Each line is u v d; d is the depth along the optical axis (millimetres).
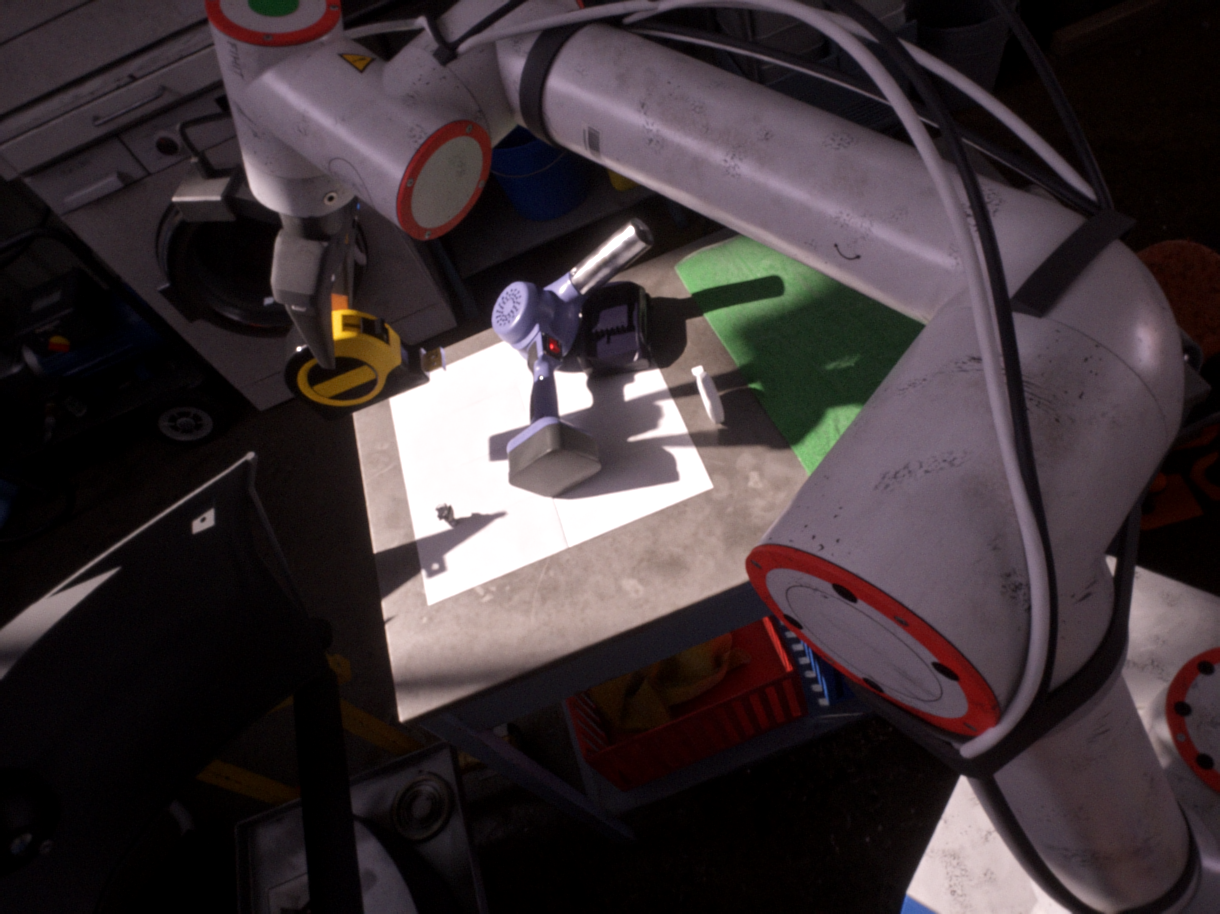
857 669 374
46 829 853
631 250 872
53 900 888
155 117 1638
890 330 868
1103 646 337
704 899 1407
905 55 314
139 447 2392
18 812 799
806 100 2000
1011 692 308
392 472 952
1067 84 2193
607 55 477
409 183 486
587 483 873
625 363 920
